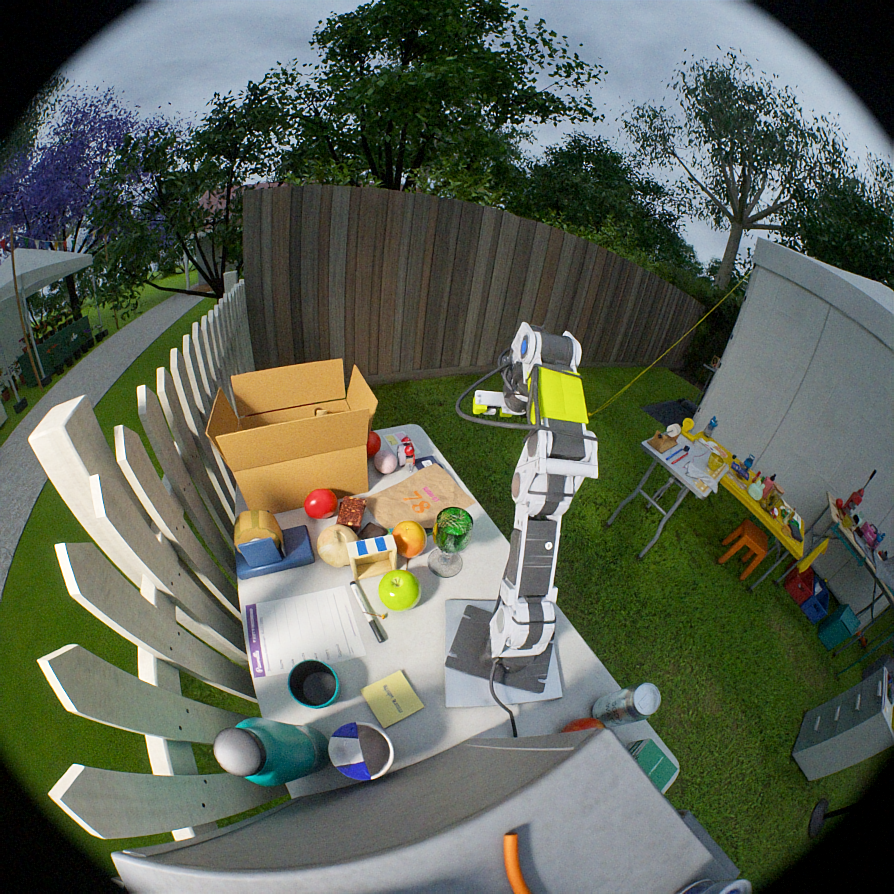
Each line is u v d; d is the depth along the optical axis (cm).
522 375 46.6
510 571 40.8
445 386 289.7
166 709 17.5
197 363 67.7
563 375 38.2
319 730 31.7
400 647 46.2
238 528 46.4
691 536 167.1
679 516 180.5
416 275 222.7
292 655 41.0
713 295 448.9
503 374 50.1
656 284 363.9
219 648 59.5
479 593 56.9
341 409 81.7
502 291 268.7
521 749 15.1
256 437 49.5
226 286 151.9
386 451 79.7
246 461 52.6
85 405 23.0
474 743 26.9
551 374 38.0
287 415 74.4
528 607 37.1
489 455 210.7
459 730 35.2
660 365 517.2
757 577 135.9
